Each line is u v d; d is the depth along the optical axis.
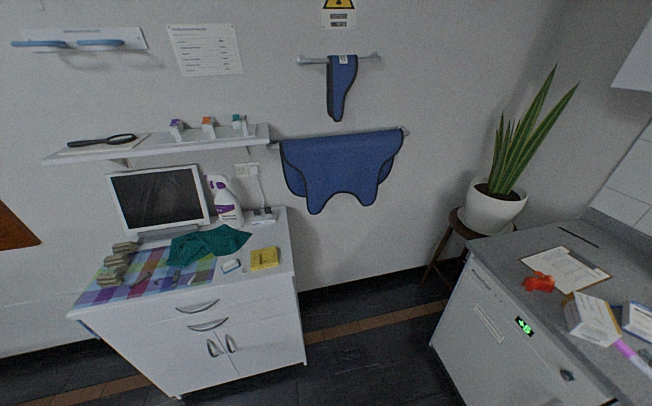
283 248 0.953
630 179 0.887
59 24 0.695
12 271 1.086
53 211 0.981
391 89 1.022
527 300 0.725
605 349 0.605
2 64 0.714
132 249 0.944
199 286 0.812
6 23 0.671
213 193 1.100
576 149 1.041
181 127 0.884
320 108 0.998
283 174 1.128
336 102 0.920
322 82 0.944
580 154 1.030
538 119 1.174
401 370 1.340
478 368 1.016
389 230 1.515
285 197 1.201
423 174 1.324
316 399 1.240
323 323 1.573
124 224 0.989
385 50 0.932
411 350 1.425
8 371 1.377
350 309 1.651
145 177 0.960
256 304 0.931
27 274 1.111
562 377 0.663
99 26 0.716
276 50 0.851
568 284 0.760
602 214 0.966
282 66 0.882
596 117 0.962
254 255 0.898
